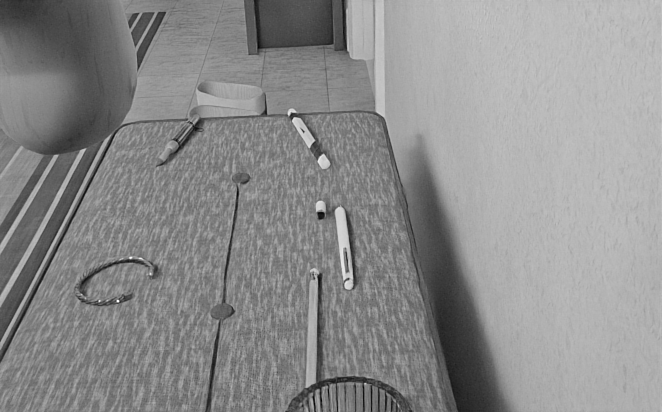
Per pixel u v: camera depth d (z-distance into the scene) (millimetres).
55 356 612
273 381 579
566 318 492
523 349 603
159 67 2794
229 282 695
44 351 619
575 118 456
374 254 719
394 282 680
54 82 139
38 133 143
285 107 2410
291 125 988
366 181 849
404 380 572
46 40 136
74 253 749
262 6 2859
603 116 412
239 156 918
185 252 742
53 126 142
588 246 445
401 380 572
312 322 621
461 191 834
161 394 575
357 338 614
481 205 734
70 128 144
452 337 941
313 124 987
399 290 670
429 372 582
